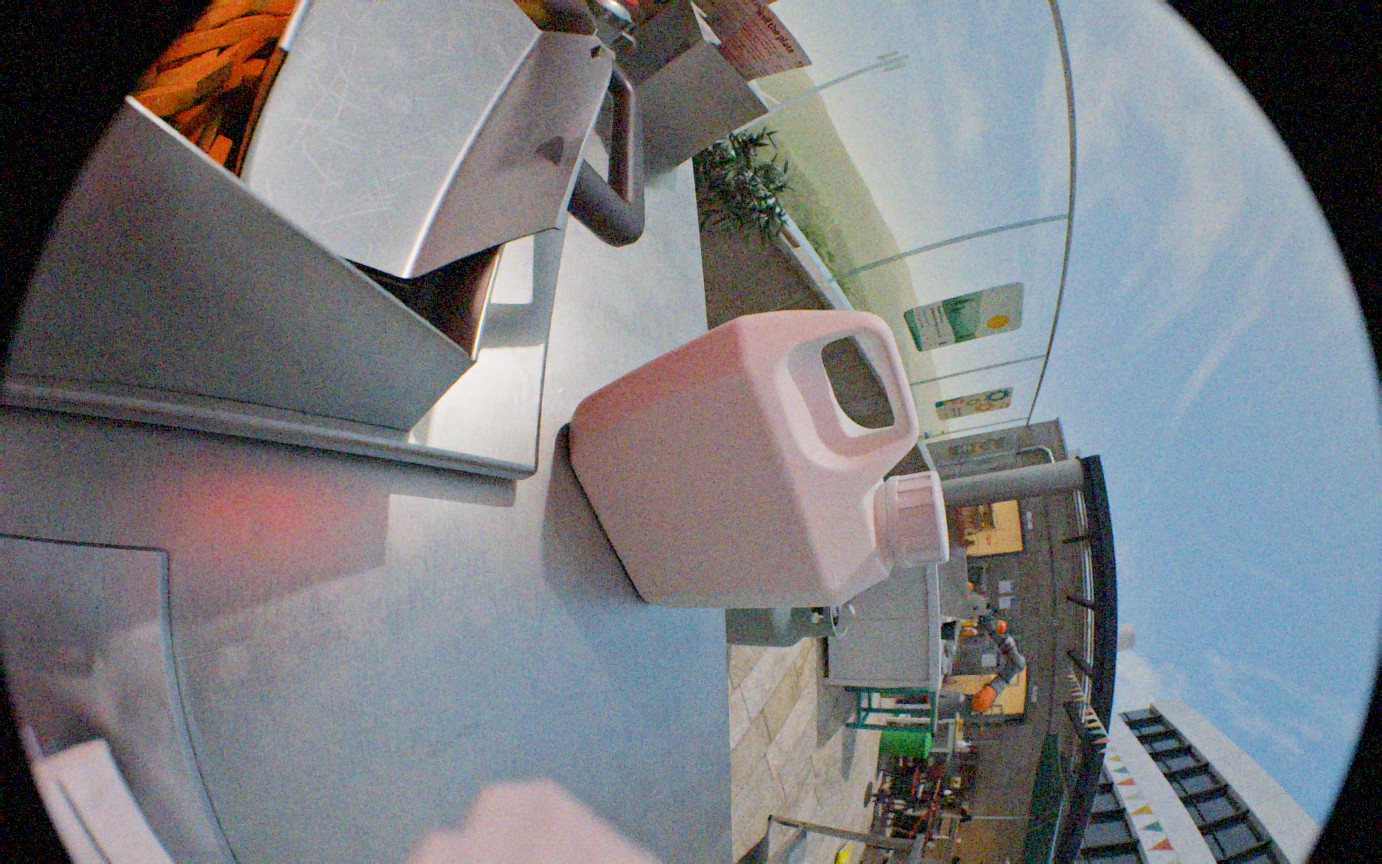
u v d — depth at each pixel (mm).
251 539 83
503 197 93
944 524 155
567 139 97
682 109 264
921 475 151
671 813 218
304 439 91
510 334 156
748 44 193
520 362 159
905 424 137
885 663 2367
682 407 149
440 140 85
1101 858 3160
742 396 134
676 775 228
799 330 127
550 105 103
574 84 106
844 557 153
